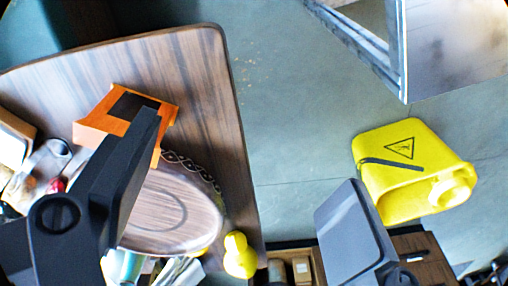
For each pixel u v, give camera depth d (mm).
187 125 397
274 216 1840
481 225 2136
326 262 100
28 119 377
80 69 329
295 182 1609
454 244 2336
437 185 1010
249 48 1053
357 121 1312
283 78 1145
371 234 84
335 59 1093
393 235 1971
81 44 680
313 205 1768
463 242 2331
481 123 1340
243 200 523
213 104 374
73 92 351
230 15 966
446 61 303
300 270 1912
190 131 405
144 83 349
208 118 390
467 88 1190
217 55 327
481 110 1280
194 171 398
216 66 337
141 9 933
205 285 2666
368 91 1199
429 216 1944
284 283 1839
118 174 57
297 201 1733
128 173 60
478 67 307
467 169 971
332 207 109
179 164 385
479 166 1582
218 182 485
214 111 382
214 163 452
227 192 505
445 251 2424
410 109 1272
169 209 459
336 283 91
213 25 312
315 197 1711
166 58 327
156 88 354
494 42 283
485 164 1573
